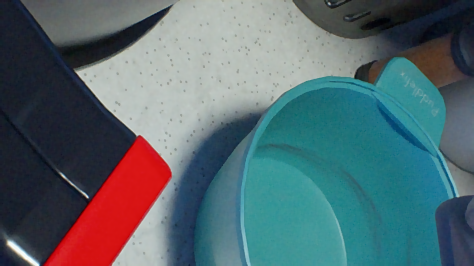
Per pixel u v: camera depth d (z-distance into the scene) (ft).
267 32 1.824
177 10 1.717
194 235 1.621
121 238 0.840
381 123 1.700
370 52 1.967
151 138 1.635
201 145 1.689
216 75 1.737
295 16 1.872
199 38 1.732
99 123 0.857
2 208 0.790
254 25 1.810
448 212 0.254
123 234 0.842
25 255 0.792
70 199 0.824
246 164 1.469
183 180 1.654
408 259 1.746
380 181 1.759
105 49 1.607
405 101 1.692
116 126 0.865
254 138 1.487
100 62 1.598
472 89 1.917
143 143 0.874
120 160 0.860
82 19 1.392
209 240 1.547
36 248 0.797
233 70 1.761
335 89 1.622
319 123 1.698
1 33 0.808
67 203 0.821
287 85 1.826
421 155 1.716
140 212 0.855
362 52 1.954
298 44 1.862
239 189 1.457
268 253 1.699
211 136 1.705
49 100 0.831
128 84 1.630
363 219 1.784
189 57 1.712
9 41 0.811
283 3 1.861
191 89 1.701
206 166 1.686
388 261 1.761
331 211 1.799
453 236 0.248
